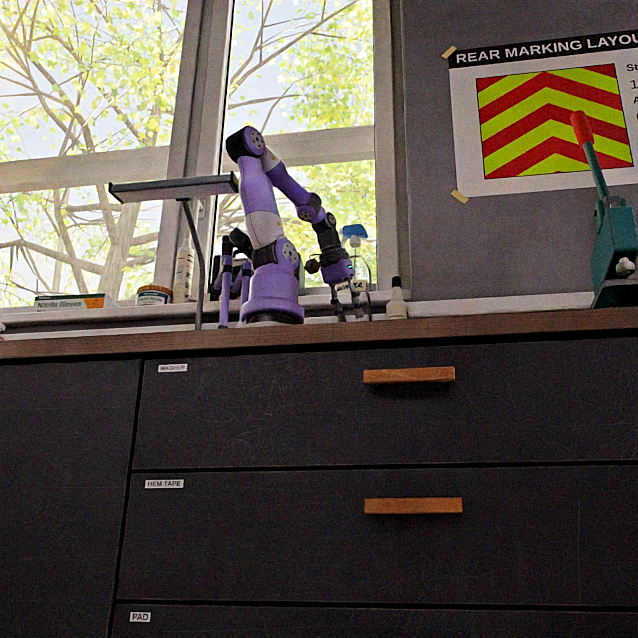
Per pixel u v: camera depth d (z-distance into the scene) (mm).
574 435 955
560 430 960
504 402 989
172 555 988
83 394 1113
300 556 956
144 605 968
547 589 887
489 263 1688
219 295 1687
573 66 1867
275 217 1290
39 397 1125
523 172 1768
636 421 947
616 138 1759
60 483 1061
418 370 990
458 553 922
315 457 1006
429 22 2017
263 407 1050
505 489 943
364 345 1064
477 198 1764
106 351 1118
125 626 961
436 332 1031
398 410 1012
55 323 1905
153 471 1094
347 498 976
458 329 1027
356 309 1443
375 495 970
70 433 1090
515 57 1913
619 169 1723
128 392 1100
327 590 933
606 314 996
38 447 1091
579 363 992
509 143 1809
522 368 1004
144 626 957
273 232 1284
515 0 1992
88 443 1078
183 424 1063
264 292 1240
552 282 1640
